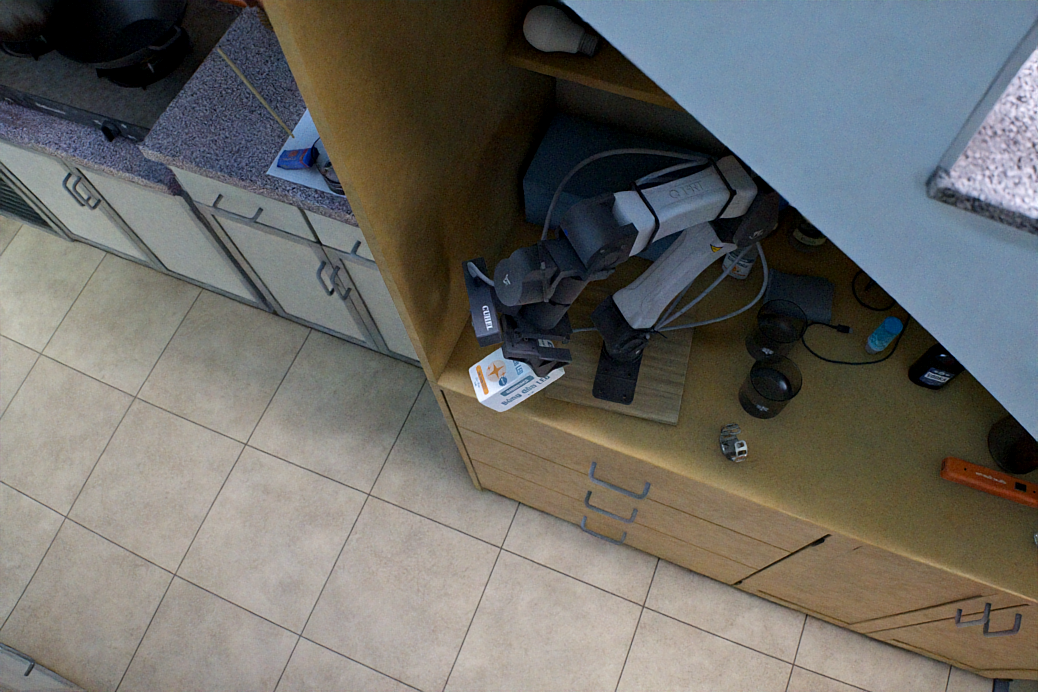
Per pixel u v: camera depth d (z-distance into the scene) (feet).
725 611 6.148
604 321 3.719
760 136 1.622
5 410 7.127
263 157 4.803
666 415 3.970
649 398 4.013
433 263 3.438
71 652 6.155
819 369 4.095
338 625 6.211
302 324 7.399
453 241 3.602
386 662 6.078
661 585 6.253
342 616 6.240
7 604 6.338
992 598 3.783
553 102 4.498
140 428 7.002
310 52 1.977
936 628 4.808
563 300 3.013
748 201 2.999
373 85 2.364
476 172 3.587
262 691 6.006
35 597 6.358
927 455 3.871
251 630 6.213
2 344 7.440
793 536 4.138
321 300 6.388
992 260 1.660
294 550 6.482
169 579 6.406
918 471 3.838
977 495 3.769
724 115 1.608
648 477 4.209
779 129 1.582
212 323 7.441
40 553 6.523
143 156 5.457
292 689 6.009
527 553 6.400
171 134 4.922
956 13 1.177
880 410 3.984
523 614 6.197
